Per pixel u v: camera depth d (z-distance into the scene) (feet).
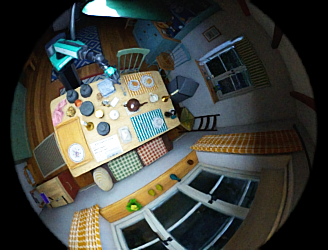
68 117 1.997
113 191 2.897
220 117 5.172
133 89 3.197
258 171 1.768
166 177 3.111
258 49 1.652
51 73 2.393
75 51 0.941
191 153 3.834
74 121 2.098
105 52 4.673
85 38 3.482
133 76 3.264
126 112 3.063
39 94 1.969
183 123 5.717
